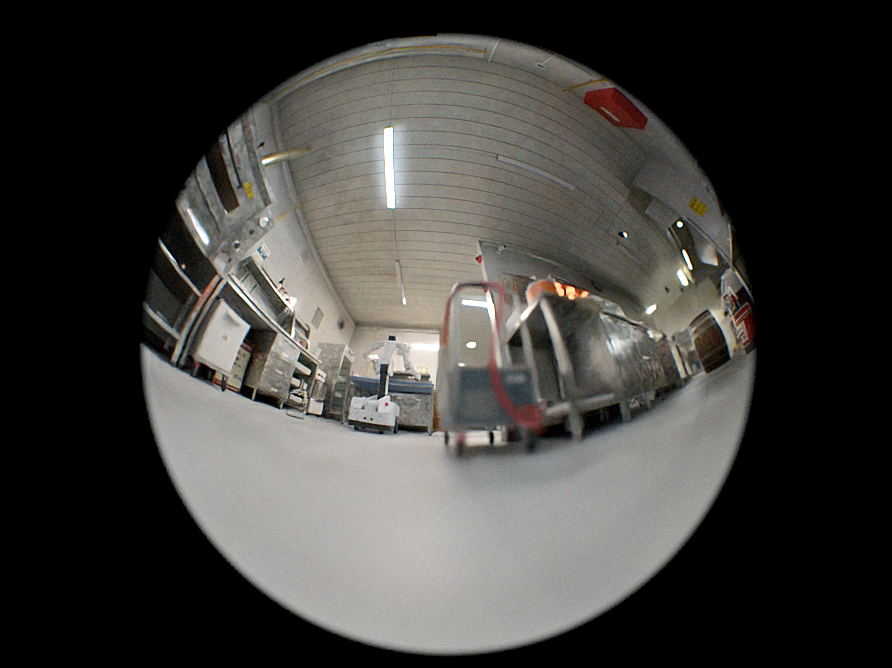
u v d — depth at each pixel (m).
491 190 1.698
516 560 0.056
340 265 2.813
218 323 0.437
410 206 1.951
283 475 0.132
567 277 2.376
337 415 2.860
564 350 0.734
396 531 0.105
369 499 0.170
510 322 1.460
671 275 1.708
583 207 1.559
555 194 1.536
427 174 1.518
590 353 1.027
